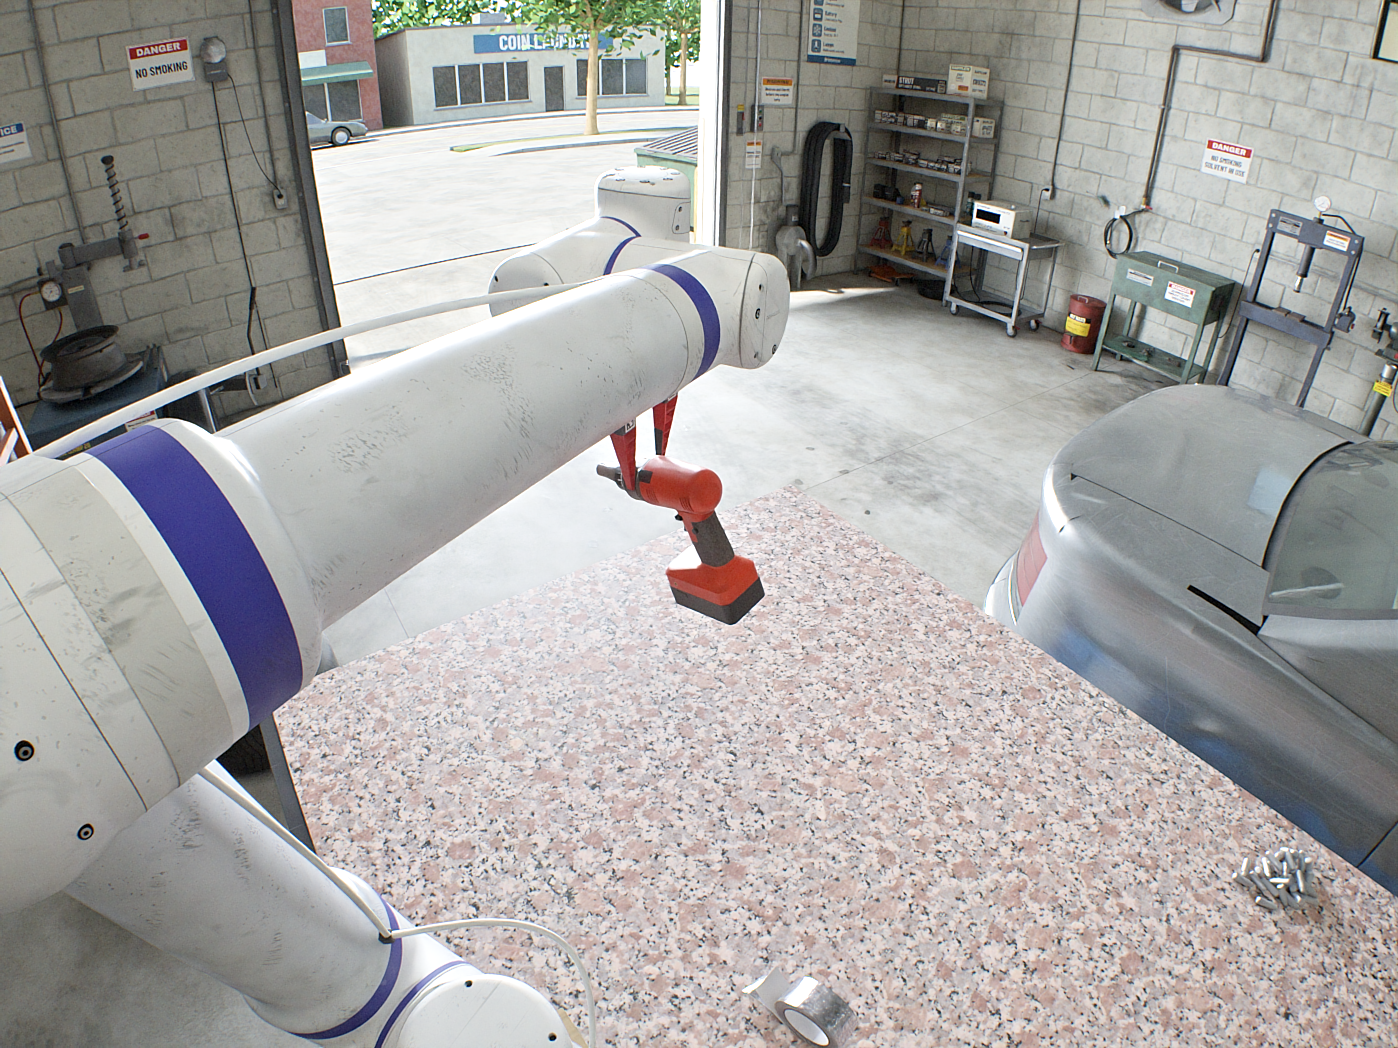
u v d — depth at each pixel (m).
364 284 6.647
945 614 1.458
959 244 6.322
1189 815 1.025
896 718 1.229
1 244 2.899
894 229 6.878
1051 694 1.267
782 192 6.034
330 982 0.490
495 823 1.035
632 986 0.836
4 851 0.146
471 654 1.336
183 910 0.356
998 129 5.509
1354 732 1.004
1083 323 5.265
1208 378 4.821
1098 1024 0.764
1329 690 1.057
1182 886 0.919
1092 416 4.402
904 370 4.876
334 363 4.491
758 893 0.955
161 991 1.427
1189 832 0.998
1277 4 3.426
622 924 0.910
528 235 8.228
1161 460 1.683
